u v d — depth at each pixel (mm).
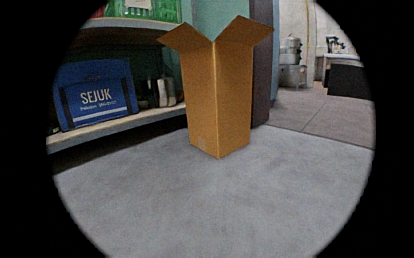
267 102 891
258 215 320
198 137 618
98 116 622
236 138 593
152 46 1054
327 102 1413
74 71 502
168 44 492
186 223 312
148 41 937
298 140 658
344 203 309
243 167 497
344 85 1680
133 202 371
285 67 2323
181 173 485
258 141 676
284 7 2480
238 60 490
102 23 468
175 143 706
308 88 2627
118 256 232
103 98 620
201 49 452
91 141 785
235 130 575
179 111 819
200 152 610
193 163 537
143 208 353
